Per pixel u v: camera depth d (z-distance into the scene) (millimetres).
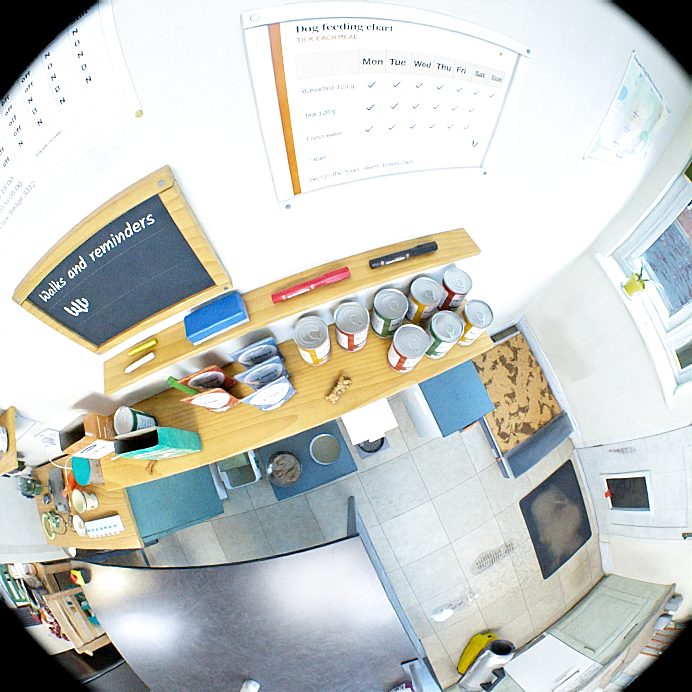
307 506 1357
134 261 247
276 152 219
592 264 995
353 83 174
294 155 235
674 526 459
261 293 431
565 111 236
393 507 1363
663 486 646
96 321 280
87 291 231
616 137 281
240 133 196
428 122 241
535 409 1483
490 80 184
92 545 472
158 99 117
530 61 153
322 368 630
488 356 1611
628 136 269
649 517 703
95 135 103
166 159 179
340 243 423
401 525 1322
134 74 78
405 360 551
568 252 900
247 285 419
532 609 991
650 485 746
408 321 675
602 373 1126
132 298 292
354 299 610
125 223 199
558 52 121
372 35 124
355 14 96
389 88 188
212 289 360
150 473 507
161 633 402
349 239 423
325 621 525
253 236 334
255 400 496
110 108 91
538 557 1171
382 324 598
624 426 992
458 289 595
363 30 117
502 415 1473
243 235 325
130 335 342
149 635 378
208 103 149
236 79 139
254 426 576
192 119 156
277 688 359
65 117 59
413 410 1428
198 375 489
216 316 381
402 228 445
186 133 166
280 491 1381
